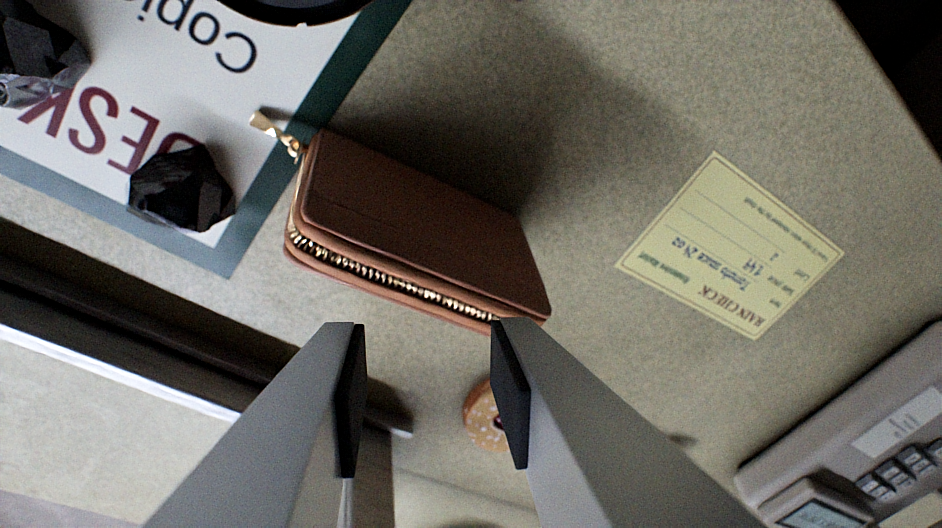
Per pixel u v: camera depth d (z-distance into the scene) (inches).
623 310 13.88
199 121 9.64
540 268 12.73
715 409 16.99
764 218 12.81
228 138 9.91
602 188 11.73
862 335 16.07
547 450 2.98
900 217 13.48
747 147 11.63
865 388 16.63
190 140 9.81
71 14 8.28
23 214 10.10
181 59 8.97
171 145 9.80
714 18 9.89
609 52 10.04
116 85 9.03
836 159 12.13
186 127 9.66
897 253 14.23
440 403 14.90
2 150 9.32
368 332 13.10
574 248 12.54
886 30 49.56
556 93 10.37
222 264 11.43
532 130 10.75
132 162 9.86
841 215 13.14
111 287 11.36
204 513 2.00
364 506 12.51
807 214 12.96
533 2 9.34
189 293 11.75
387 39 9.36
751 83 10.76
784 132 11.53
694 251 13.08
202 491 2.14
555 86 10.29
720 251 13.20
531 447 3.41
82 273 11.05
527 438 3.47
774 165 11.99
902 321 16.01
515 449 3.51
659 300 13.86
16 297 10.43
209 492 2.14
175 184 9.20
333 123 10.09
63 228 10.40
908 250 14.24
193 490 2.14
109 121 9.36
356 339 4.12
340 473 3.35
